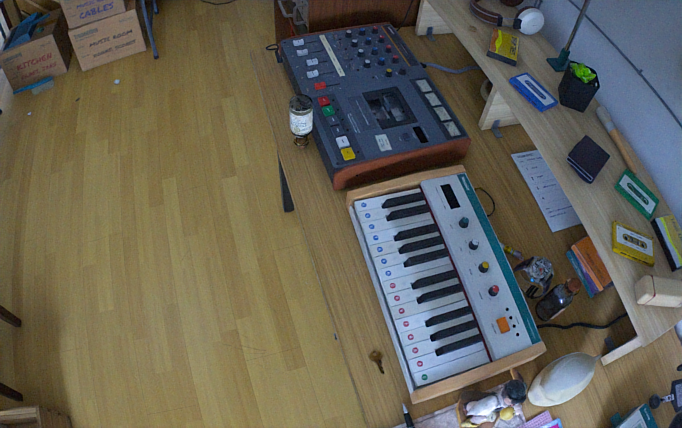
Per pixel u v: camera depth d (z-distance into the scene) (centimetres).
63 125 193.5
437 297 75.0
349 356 74.2
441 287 76.5
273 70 108.8
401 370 73.4
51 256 157.1
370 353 74.4
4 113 198.0
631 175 76.2
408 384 70.6
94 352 139.7
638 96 79.8
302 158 94.8
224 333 148.6
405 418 67.7
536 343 70.0
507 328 70.7
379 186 85.1
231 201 175.8
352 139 89.3
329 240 85.3
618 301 81.6
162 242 164.5
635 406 69.7
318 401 139.0
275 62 110.5
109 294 151.7
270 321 152.1
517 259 85.5
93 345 141.0
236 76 213.3
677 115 70.2
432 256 78.2
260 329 150.4
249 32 233.1
